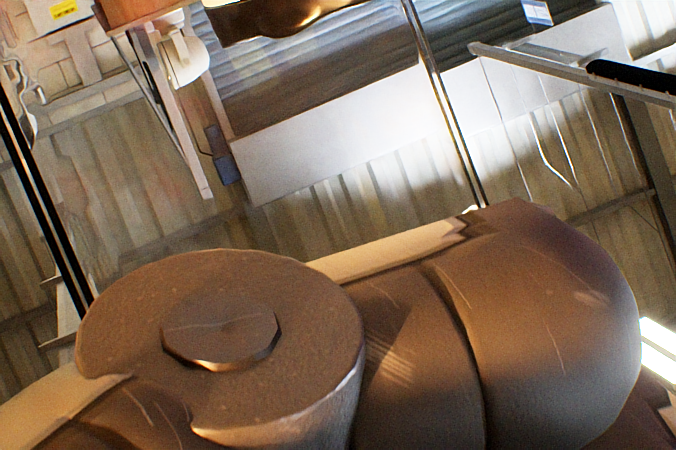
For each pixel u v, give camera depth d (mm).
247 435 119
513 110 13532
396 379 128
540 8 11851
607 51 11278
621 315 137
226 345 125
